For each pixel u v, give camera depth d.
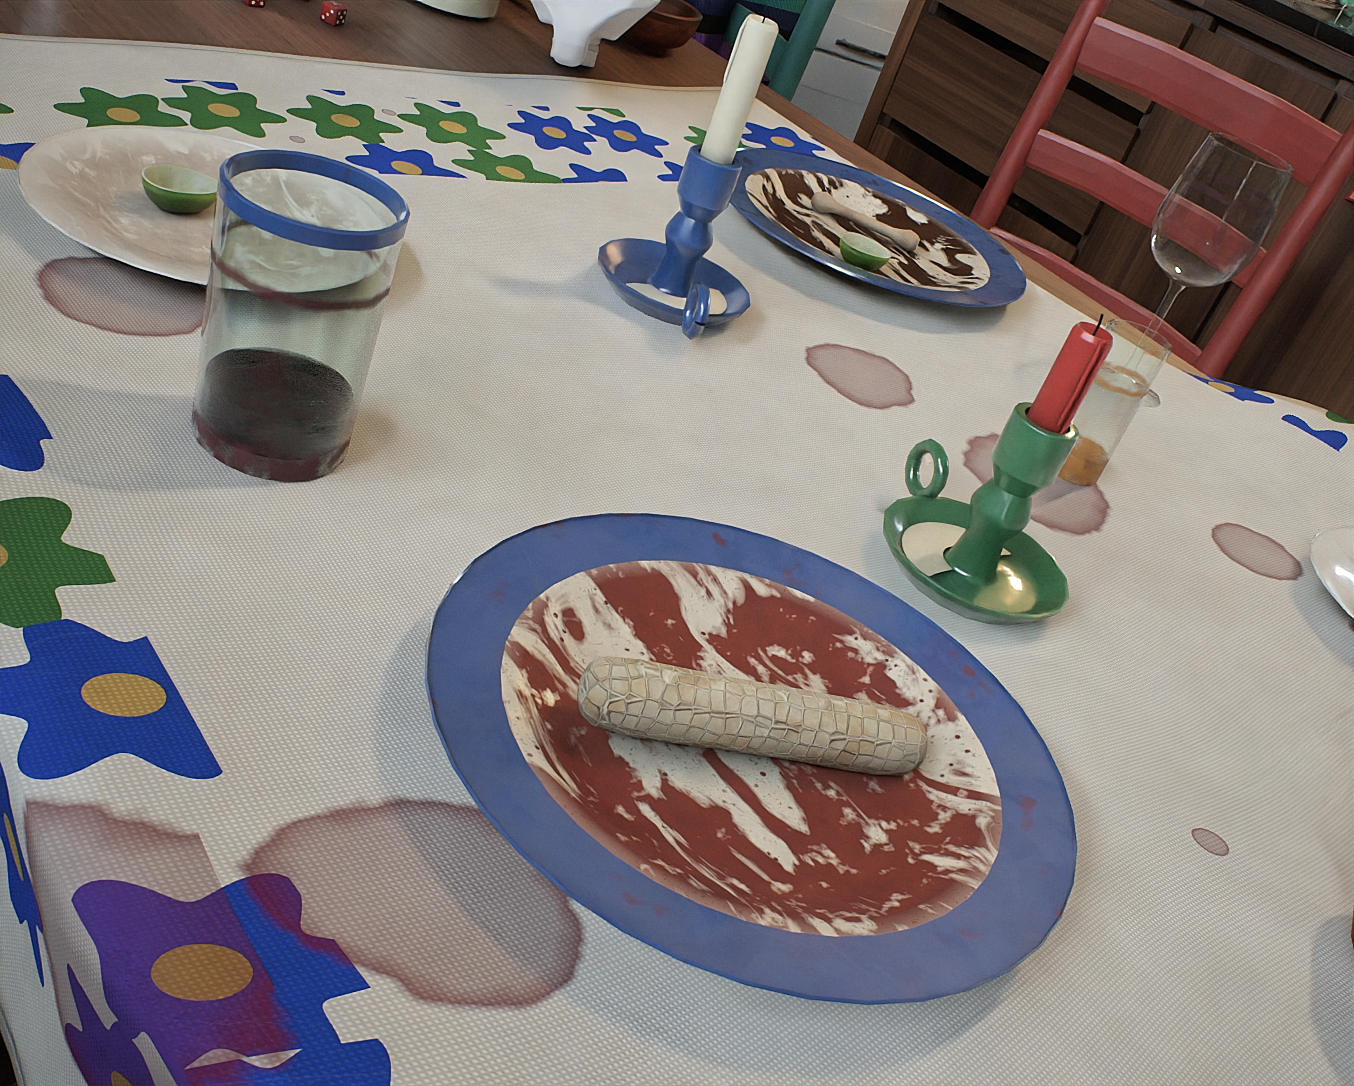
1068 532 0.834
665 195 1.092
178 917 0.405
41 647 0.471
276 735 0.490
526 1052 0.418
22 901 0.502
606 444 0.743
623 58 1.382
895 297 1.070
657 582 0.622
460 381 0.749
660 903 0.461
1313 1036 0.542
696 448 0.772
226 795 0.456
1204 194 2.529
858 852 0.533
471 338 0.793
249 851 0.440
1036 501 0.855
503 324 0.820
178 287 0.733
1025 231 2.810
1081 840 0.596
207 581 0.544
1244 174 2.470
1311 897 0.615
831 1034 0.467
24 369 0.608
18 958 0.525
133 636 0.498
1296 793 0.680
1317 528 0.959
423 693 0.539
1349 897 0.624
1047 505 0.855
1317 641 0.822
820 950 0.467
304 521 0.602
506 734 0.505
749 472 0.769
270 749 0.483
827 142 1.370
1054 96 1.737
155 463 0.592
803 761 0.559
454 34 1.266
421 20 1.269
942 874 0.525
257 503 0.600
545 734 0.521
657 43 1.412
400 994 0.416
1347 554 0.896
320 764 0.487
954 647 0.644
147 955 0.390
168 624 0.513
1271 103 1.596
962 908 0.507
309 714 0.506
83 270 0.712
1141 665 0.733
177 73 0.975
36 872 0.428
